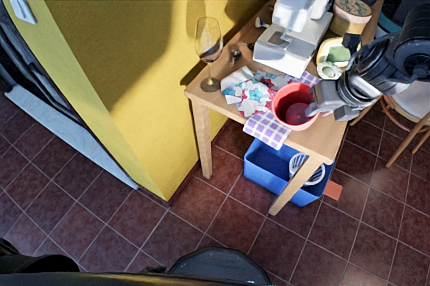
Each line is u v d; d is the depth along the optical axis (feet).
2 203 4.237
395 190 4.620
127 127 2.221
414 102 3.893
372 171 4.836
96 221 4.181
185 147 3.747
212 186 4.600
